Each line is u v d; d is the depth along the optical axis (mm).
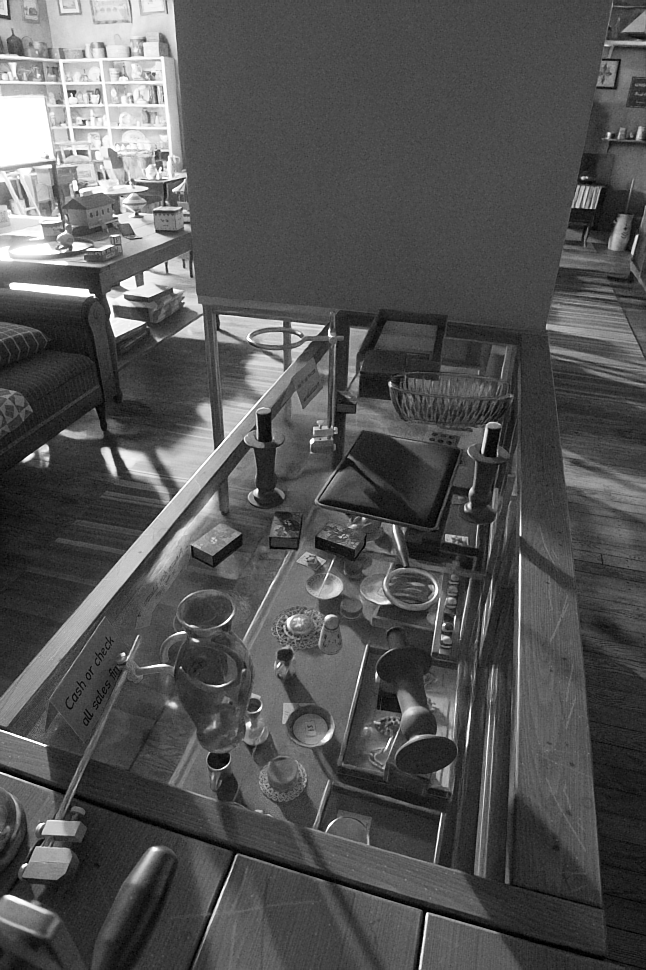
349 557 815
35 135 6606
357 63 1491
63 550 2229
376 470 989
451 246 1668
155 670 621
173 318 3949
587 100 1408
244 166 1695
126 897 303
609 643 1903
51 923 207
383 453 1037
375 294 1794
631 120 6873
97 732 562
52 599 2011
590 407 3398
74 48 7927
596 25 1326
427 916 455
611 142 7047
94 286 2936
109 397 2930
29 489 2574
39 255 2958
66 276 2957
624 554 2286
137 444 2924
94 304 2689
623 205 7357
